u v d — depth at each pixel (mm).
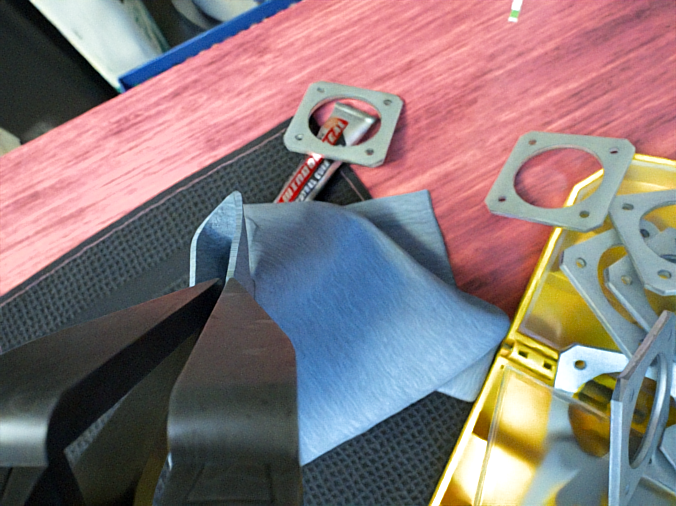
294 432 69
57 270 358
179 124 383
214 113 382
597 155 308
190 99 388
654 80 349
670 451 240
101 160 382
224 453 69
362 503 296
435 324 276
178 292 126
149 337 99
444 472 286
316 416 289
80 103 1222
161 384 115
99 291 350
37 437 68
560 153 343
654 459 243
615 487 206
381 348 287
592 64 358
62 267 358
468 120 357
